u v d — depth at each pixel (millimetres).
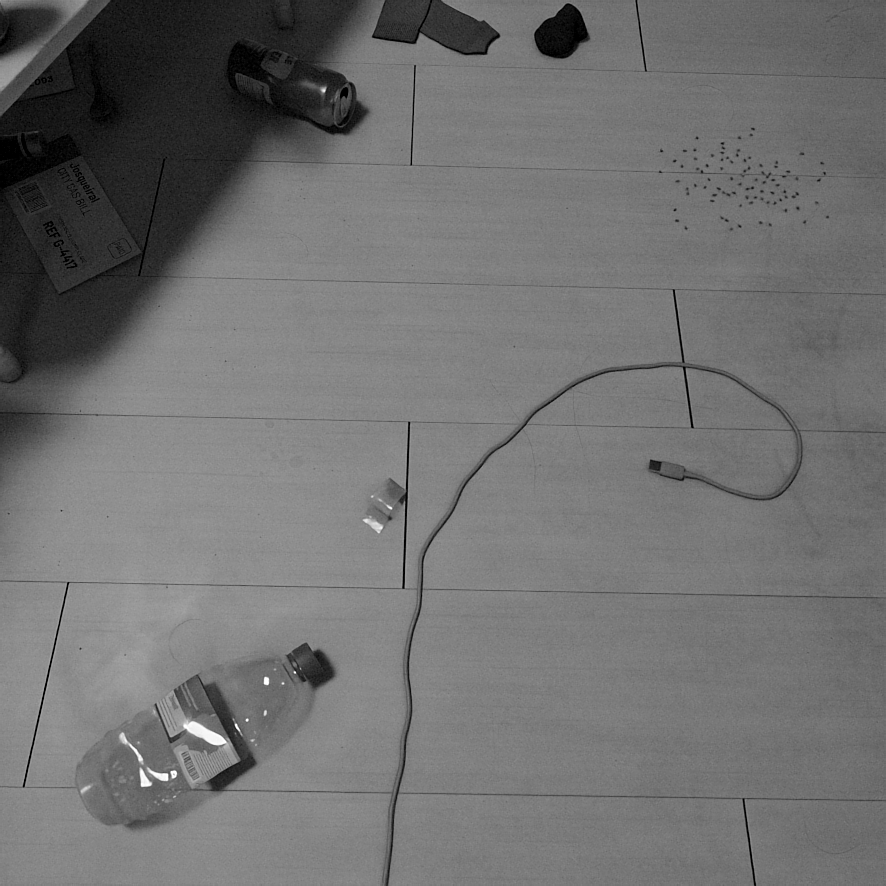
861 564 745
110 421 791
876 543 754
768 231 913
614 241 902
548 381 822
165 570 727
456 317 853
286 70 928
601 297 868
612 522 757
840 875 633
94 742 663
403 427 795
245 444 783
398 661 697
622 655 704
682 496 770
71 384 808
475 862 632
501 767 662
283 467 774
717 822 648
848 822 650
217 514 752
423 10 1052
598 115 986
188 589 720
